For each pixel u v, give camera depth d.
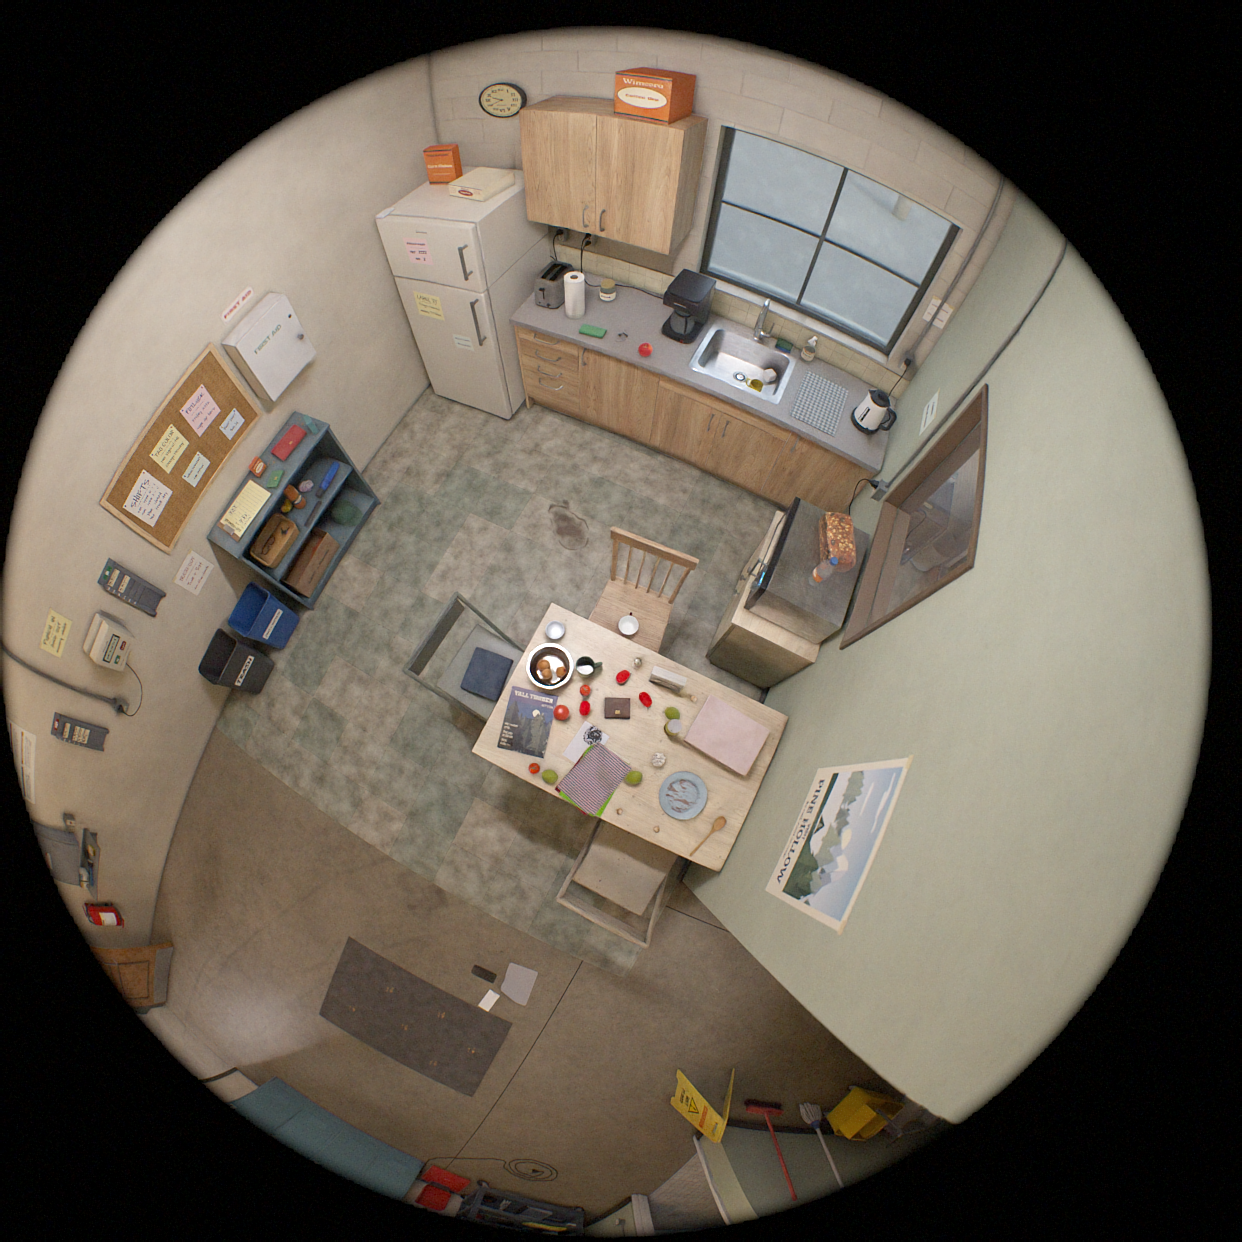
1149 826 0.338
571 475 3.506
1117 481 0.630
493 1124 2.315
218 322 1.730
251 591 2.831
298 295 2.112
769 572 2.172
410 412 3.648
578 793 2.240
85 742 1.765
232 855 2.751
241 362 1.944
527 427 3.611
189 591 2.385
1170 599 0.427
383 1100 2.311
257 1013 2.424
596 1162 2.226
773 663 2.670
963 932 0.654
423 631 3.195
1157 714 0.411
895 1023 0.659
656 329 2.767
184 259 1.257
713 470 3.367
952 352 1.898
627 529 3.404
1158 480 0.472
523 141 1.789
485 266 2.336
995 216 1.253
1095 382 0.713
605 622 2.763
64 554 1.390
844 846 1.261
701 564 3.349
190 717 2.712
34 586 1.200
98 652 1.700
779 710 2.611
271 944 2.602
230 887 2.687
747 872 1.871
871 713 1.515
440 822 2.889
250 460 2.444
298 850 2.797
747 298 2.631
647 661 2.417
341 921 2.690
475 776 2.969
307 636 3.168
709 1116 2.000
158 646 2.267
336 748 2.982
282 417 2.520
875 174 1.490
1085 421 0.770
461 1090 2.388
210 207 1.139
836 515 2.126
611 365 2.876
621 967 2.681
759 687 3.143
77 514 1.405
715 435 3.040
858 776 1.395
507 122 1.916
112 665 1.820
